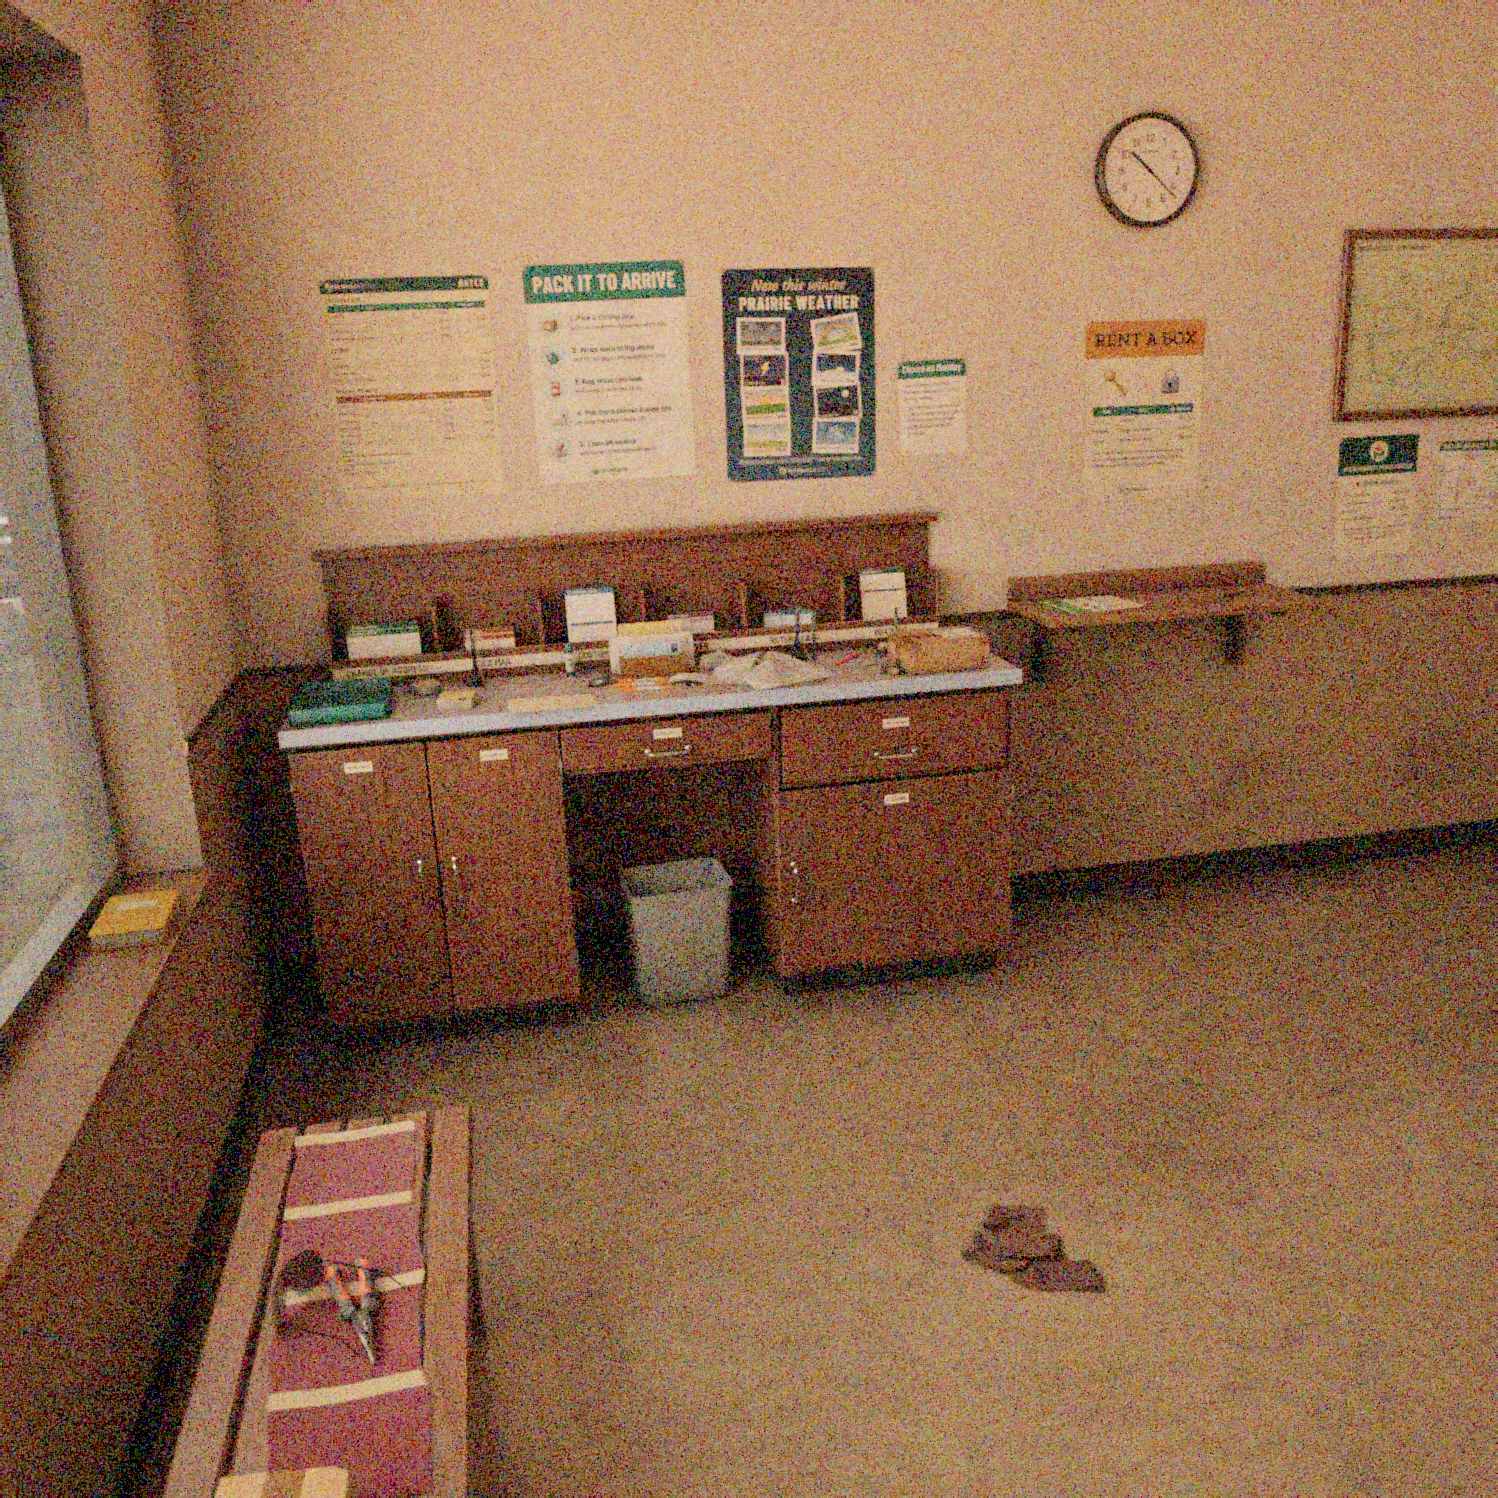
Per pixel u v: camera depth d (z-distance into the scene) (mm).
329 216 3586
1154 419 4185
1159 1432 2298
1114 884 4609
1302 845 4715
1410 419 4356
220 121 3473
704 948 3904
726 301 3844
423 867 3570
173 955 2753
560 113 3626
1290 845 4705
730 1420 2371
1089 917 4410
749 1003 3923
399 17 3487
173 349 3339
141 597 3004
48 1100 2172
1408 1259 2699
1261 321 4168
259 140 3503
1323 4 3935
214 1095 3078
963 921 3925
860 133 3789
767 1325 2606
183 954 2928
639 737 3587
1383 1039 3559
